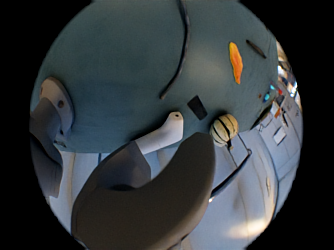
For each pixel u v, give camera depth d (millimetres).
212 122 224
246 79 122
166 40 63
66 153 239
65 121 66
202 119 197
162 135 148
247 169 517
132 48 62
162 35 58
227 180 316
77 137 118
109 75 74
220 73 107
